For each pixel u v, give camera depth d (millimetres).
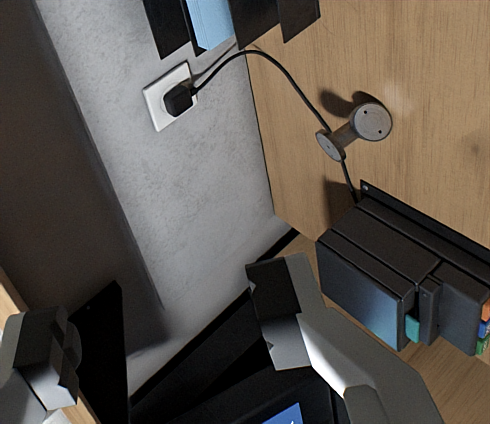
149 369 1068
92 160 797
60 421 579
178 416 959
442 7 544
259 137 981
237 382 1073
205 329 1134
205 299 1095
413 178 710
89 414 573
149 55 767
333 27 684
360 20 642
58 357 129
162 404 1013
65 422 584
